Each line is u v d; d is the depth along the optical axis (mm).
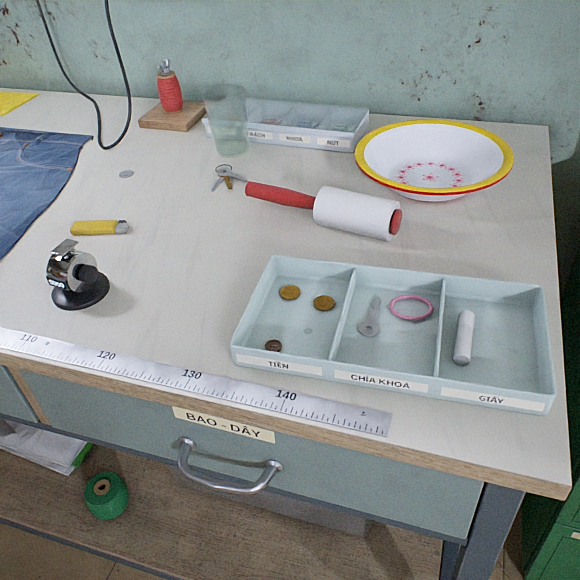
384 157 823
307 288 632
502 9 830
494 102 921
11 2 1083
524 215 721
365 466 560
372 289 623
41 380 661
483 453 461
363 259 671
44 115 1086
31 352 583
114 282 668
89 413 678
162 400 546
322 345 562
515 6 823
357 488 594
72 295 637
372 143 815
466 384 481
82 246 730
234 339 542
